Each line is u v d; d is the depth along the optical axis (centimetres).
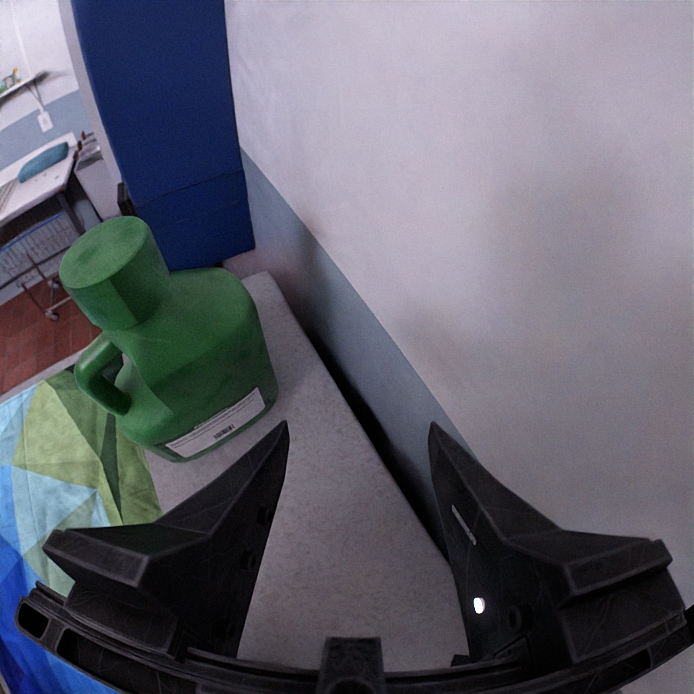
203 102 38.4
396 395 33.1
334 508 32.7
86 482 30.6
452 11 8.9
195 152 44.6
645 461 10.1
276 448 10.0
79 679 16.8
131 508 30.0
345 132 20.9
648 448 9.9
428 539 31.3
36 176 114.6
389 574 29.2
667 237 6.9
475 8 8.0
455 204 15.5
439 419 26.8
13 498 27.1
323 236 33.0
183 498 31.6
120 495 30.6
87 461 32.0
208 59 33.0
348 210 25.9
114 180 78.3
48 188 105.1
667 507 9.1
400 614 26.8
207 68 34.1
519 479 19.4
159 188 46.0
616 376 10.8
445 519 9.3
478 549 6.9
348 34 14.8
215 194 53.2
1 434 31.2
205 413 27.6
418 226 19.0
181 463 33.7
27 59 73.0
